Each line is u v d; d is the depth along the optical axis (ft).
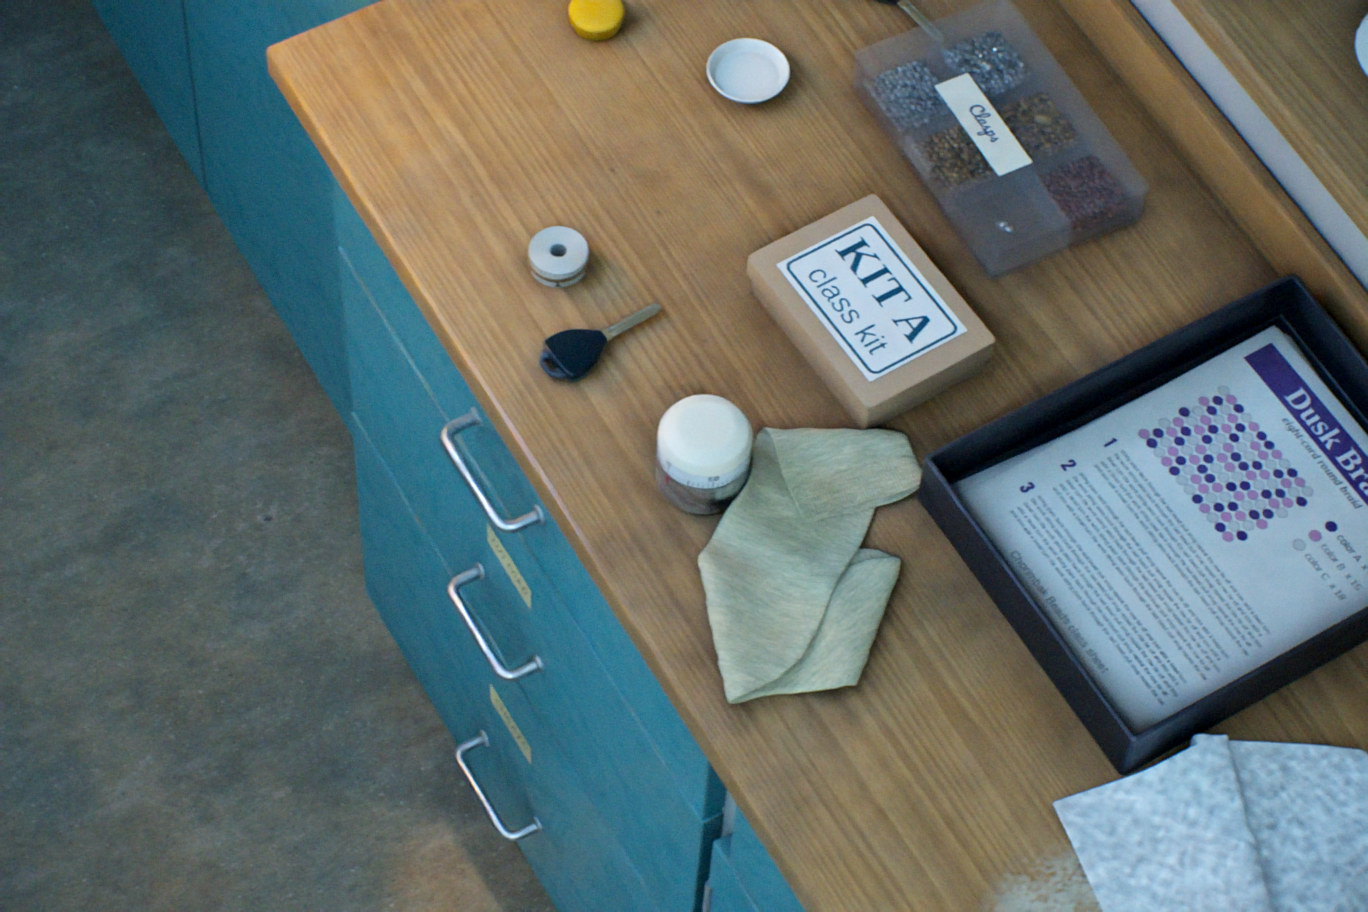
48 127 11.355
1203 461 7.271
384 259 8.133
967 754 6.902
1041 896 6.728
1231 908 6.661
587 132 7.761
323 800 9.990
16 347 10.850
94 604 10.331
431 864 9.887
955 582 7.129
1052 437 7.326
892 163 7.743
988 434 7.174
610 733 8.066
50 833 9.891
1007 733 6.932
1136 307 7.543
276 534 10.495
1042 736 6.931
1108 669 6.976
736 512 7.168
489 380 7.371
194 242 11.106
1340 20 6.107
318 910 9.789
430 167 7.690
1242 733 6.949
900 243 7.460
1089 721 6.906
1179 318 7.531
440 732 10.131
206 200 11.204
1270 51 6.058
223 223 11.153
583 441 7.292
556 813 8.945
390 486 9.104
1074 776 6.882
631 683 7.700
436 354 8.059
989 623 7.076
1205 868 6.734
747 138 7.768
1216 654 7.005
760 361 7.424
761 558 7.133
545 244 7.516
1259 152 7.550
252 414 10.738
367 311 8.511
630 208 7.644
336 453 10.668
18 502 10.524
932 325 7.338
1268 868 6.764
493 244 7.575
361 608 10.359
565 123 7.774
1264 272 7.612
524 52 7.888
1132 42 7.771
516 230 7.599
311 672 10.229
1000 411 7.374
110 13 11.047
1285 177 7.489
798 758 6.884
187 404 10.751
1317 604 7.080
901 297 7.377
